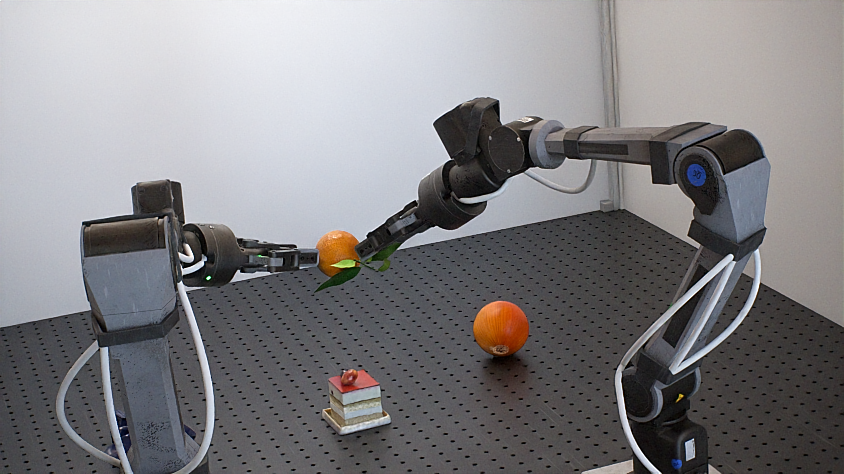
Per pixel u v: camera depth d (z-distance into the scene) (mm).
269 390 2271
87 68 2552
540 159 1829
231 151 2669
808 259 2366
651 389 1787
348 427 2108
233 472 2030
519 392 2190
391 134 2758
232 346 2445
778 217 2424
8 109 2526
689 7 2564
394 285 2644
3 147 2539
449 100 2779
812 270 2361
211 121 2644
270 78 2659
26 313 2621
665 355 1771
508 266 2685
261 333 2487
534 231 2851
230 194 2687
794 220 2382
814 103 2274
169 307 1523
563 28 2817
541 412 2122
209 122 2643
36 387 2356
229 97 2643
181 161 2644
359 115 2729
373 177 2767
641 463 1841
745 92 2448
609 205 2919
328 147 2725
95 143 2587
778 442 1979
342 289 2652
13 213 2571
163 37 2581
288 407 2209
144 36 2570
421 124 2772
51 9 2509
